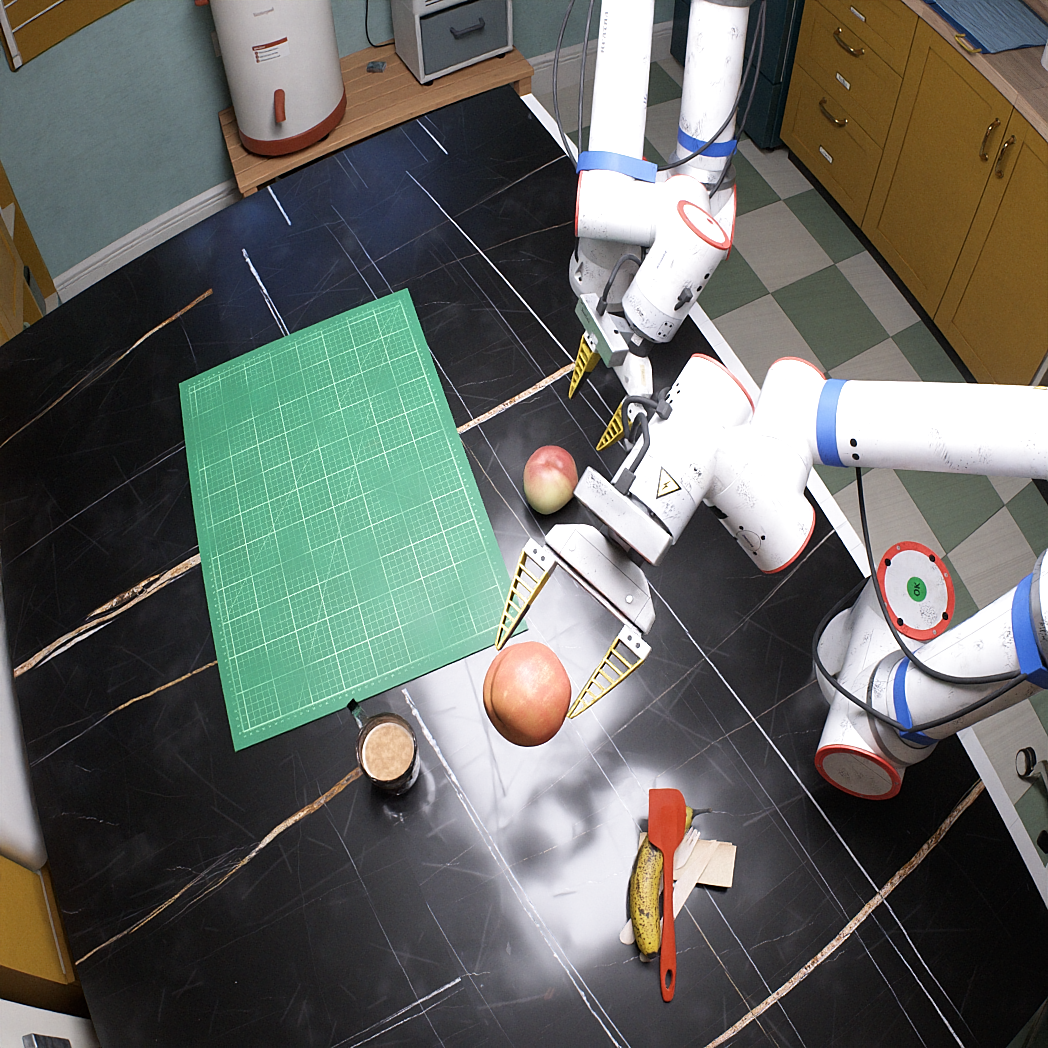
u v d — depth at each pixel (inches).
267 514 47.85
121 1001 34.36
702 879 37.82
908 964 35.58
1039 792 67.90
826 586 45.72
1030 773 66.80
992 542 81.14
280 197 61.27
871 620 36.60
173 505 48.29
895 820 39.28
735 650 44.05
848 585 45.73
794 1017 34.85
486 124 64.91
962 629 28.13
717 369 29.36
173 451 50.16
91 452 50.25
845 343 93.64
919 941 36.09
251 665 43.47
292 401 51.66
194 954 36.04
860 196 94.79
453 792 40.61
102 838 38.51
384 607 45.16
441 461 49.48
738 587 45.77
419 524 47.53
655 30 116.09
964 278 82.47
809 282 98.17
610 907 37.89
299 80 78.02
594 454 49.82
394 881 38.43
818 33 89.39
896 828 39.07
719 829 39.58
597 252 52.26
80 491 48.82
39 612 44.70
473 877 38.61
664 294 38.19
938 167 80.05
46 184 82.91
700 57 43.03
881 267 99.78
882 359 92.65
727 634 44.49
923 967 35.40
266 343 54.14
